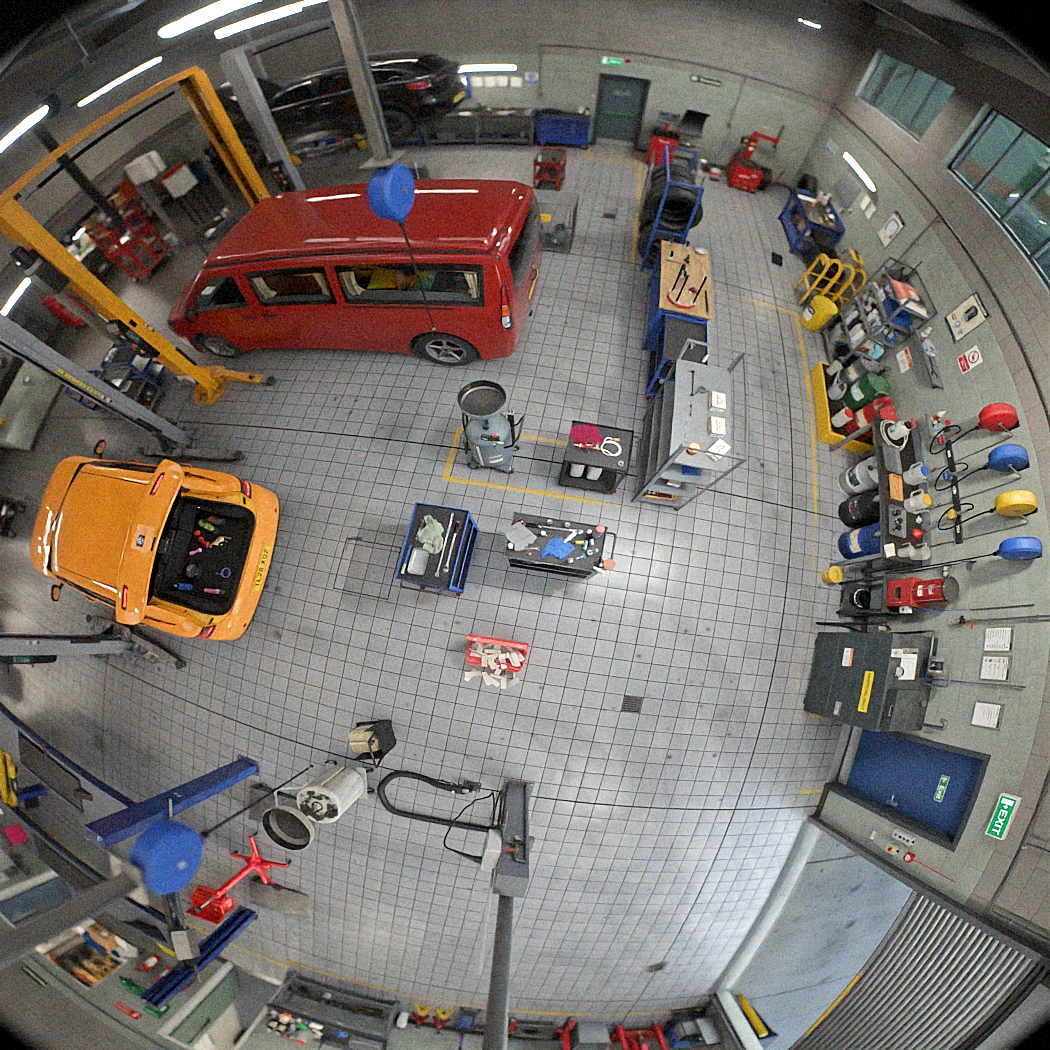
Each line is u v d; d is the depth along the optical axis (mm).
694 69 3628
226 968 2856
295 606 4252
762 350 4895
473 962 3262
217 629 3362
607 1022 2884
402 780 3858
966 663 2464
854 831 2904
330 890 3508
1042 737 1428
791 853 3537
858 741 3651
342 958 3219
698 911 3397
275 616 4229
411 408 4716
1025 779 1405
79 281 2196
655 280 4916
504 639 3853
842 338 4629
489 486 4502
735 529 4378
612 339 4904
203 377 4534
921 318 3259
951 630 2752
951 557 2934
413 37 3382
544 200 4389
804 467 4530
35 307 4672
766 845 3581
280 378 4868
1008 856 1152
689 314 3998
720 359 4849
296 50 3247
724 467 3180
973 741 2076
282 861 3581
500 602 4248
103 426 4848
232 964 3026
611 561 3361
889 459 3551
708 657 4099
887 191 3134
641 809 3759
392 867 3611
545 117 5342
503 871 2179
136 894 744
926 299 3101
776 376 4804
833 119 3551
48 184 2102
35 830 2127
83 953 2341
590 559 3483
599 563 3475
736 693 4010
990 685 2122
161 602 3032
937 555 3131
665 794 3790
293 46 3109
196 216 6114
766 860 3528
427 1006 3006
